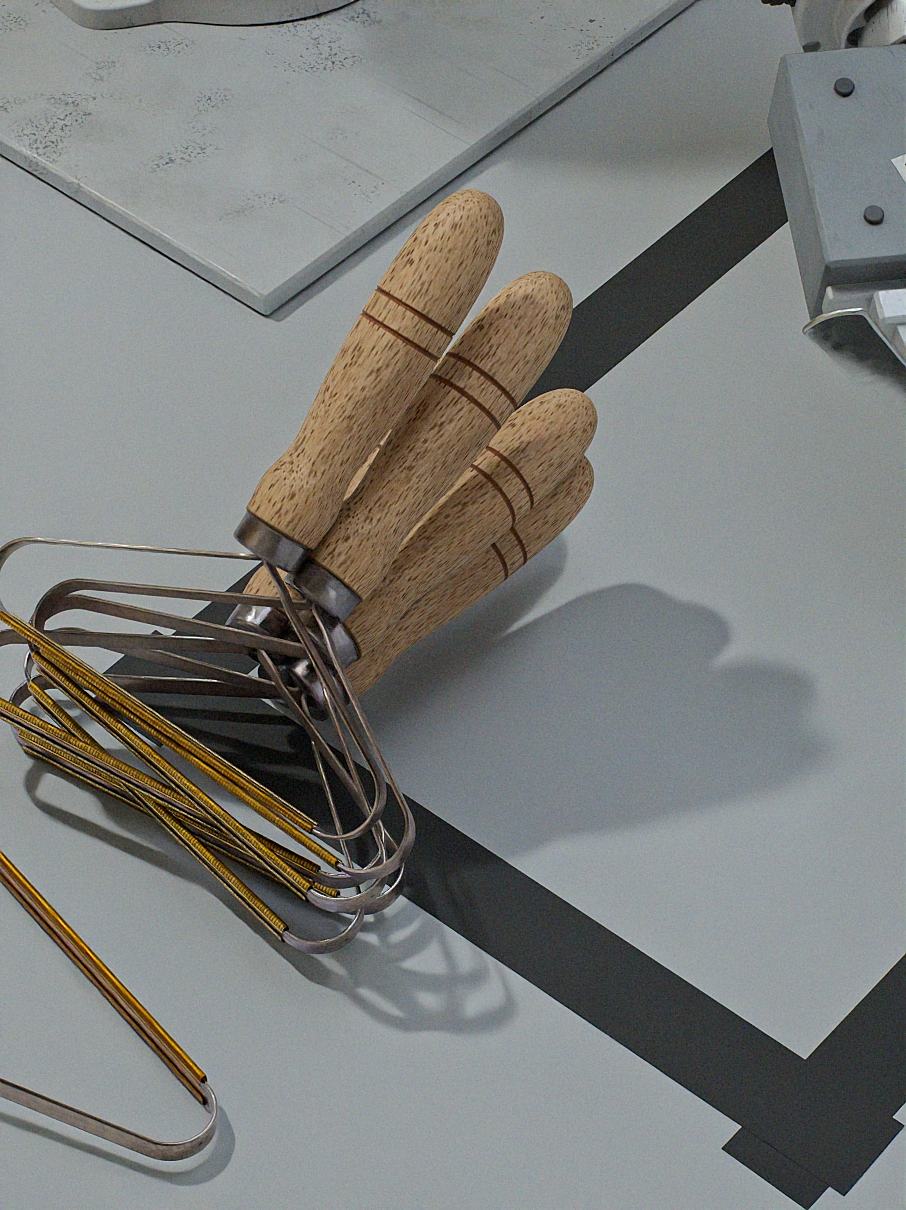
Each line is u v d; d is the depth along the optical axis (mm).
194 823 884
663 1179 817
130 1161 818
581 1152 823
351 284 1064
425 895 881
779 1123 830
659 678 940
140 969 861
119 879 883
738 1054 845
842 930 875
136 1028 844
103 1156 819
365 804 849
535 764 916
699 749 921
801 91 912
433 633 952
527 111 1120
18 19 1150
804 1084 838
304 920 874
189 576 966
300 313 1053
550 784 911
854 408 1025
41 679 923
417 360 842
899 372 780
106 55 1135
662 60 1155
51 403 1020
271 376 1031
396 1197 812
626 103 1137
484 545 899
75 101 1116
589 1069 841
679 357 1041
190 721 925
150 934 870
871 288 894
